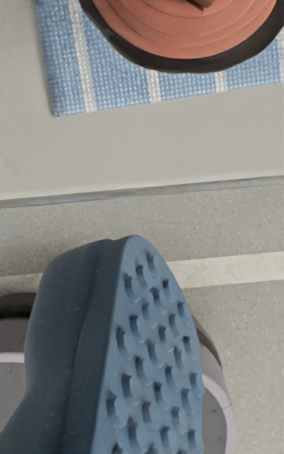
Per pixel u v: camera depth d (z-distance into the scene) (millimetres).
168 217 1240
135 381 74
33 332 80
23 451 65
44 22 241
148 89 249
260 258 1268
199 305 1290
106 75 247
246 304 1293
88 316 77
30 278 1262
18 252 1248
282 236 1258
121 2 196
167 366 84
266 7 201
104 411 67
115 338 75
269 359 1326
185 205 1235
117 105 250
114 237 1247
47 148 255
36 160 256
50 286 84
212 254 1263
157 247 1255
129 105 250
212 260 1265
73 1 240
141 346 80
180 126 255
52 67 246
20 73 247
